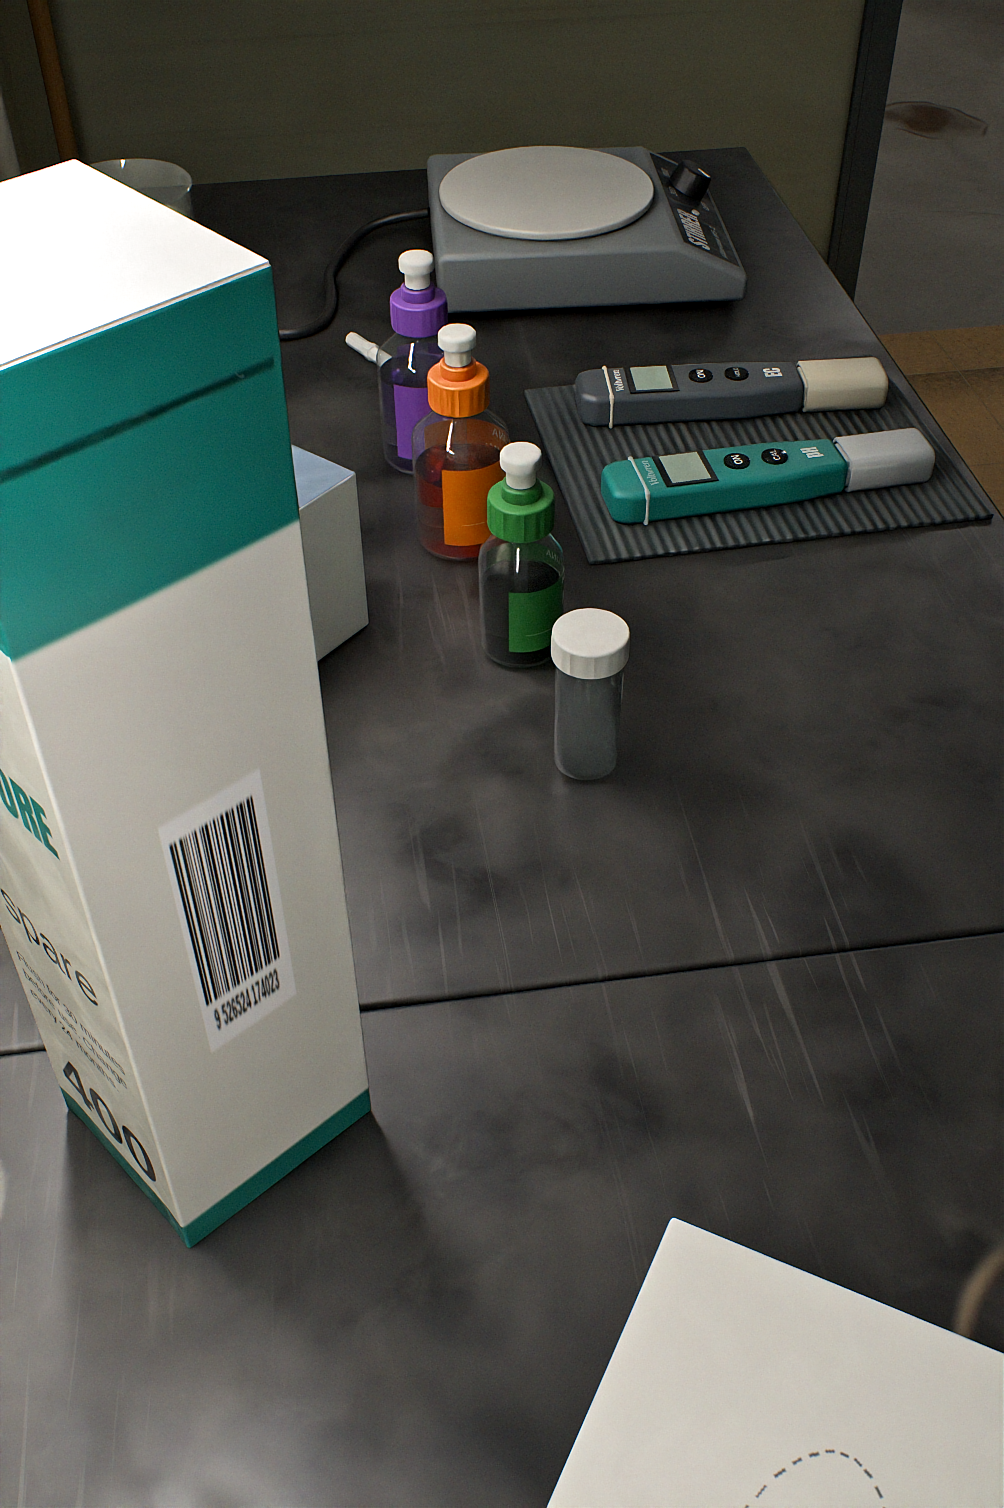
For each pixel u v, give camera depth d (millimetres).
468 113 2243
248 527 330
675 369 826
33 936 414
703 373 819
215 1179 456
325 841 409
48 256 301
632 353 886
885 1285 456
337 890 424
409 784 619
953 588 713
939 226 3114
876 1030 526
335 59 2163
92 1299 456
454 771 625
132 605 318
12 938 438
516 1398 432
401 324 741
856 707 652
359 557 668
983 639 685
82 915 361
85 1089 468
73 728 324
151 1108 415
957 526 751
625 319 917
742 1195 479
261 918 405
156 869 365
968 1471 351
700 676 668
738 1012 532
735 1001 536
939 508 758
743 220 1020
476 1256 465
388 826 602
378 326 914
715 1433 359
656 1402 364
